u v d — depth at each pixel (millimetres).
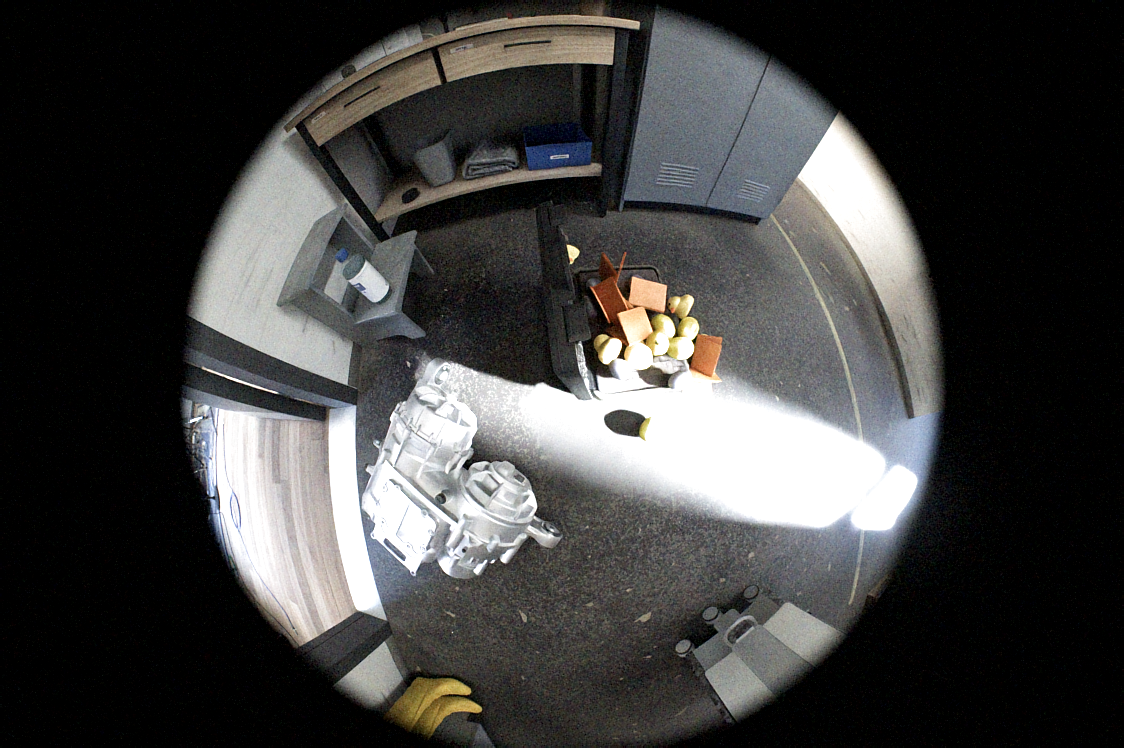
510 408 826
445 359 880
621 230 1037
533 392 839
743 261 997
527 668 541
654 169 803
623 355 780
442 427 563
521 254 1004
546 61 347
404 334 859
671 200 972
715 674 286
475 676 513
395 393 849
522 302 935
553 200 1110
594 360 778
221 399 315
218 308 210
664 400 820
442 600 630
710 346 741
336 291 733
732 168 728
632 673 517
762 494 708
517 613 625
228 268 219
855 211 869
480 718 405
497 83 610
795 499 685
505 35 240
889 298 810
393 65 224
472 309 934
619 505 733
